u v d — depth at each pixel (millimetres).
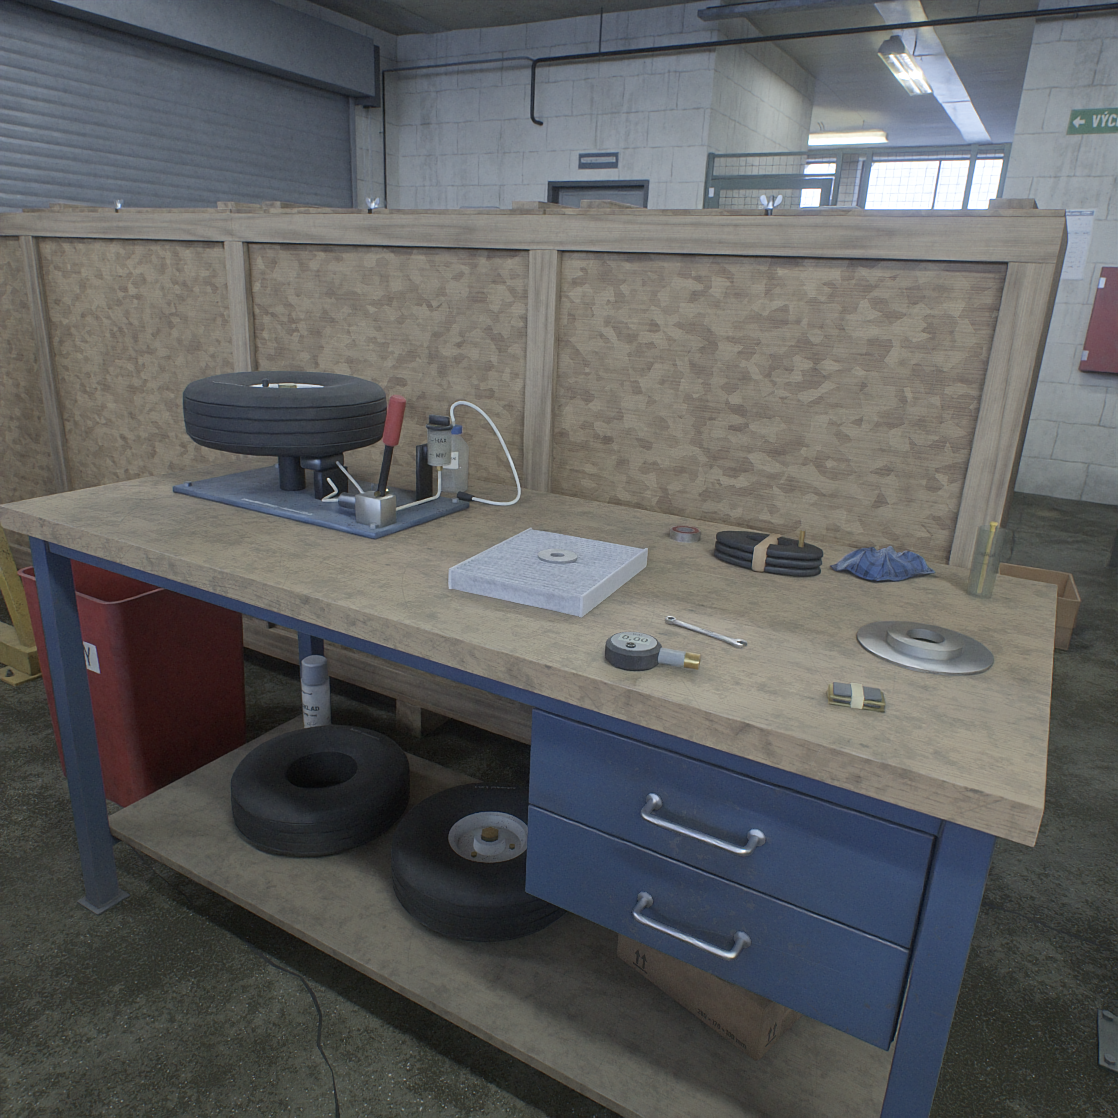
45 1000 1511
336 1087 1375
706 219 1649
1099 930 1795
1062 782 2343
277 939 1672
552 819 1059
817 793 869
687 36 6213
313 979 1581
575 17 6588
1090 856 2035
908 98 8837
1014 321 1436
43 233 2694
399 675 2393
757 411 1716
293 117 6618
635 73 6467
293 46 6160
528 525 1492
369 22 7038
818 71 7922
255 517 1466
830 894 890
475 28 7024
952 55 7213
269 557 1268
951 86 8235
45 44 5009
